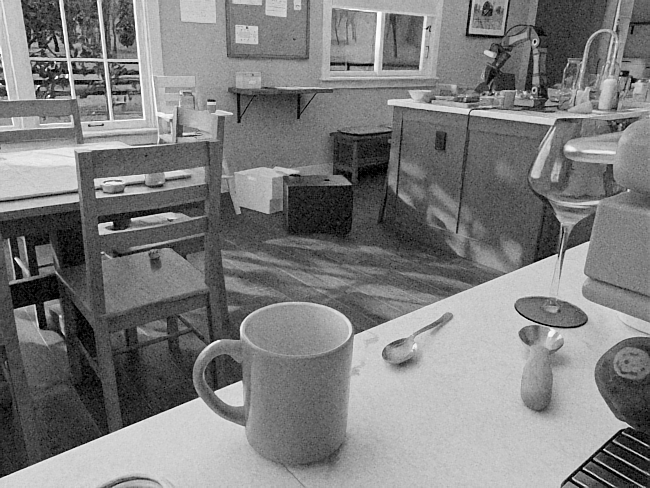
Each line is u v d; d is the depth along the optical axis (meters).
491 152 3.085
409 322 0.618
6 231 1.563
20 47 3.478
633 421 0.373
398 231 3.781
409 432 0.438
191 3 4.098
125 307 1.625
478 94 3.360
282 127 4.956
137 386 2.005
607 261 0.268
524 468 0.404
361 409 0.465
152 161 1.483
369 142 5.217
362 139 5.106
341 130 5.239
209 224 1.688
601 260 0.270
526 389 0.469
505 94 3.202
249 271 3.070
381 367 0.527
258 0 4.433
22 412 1.510
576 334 0.603
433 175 3.448
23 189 1.683
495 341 0.582
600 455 0.360
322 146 5.323
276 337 0.440
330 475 0.392
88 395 1.947
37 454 1.561
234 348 0.390
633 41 8.430
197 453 0.409
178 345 2.247
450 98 3.388
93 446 0.413
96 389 1.982
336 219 3.735
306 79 4.974
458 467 0.403
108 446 0.414
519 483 0.390
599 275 0.273
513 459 0.413
